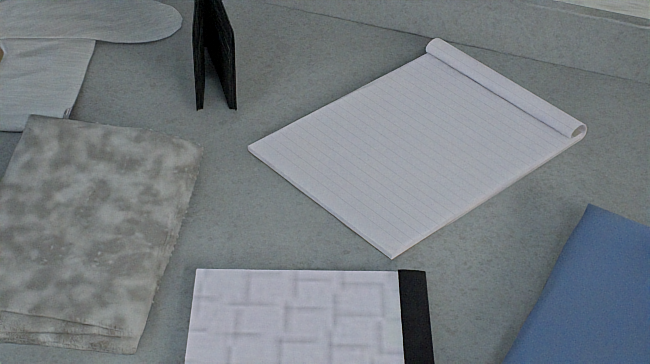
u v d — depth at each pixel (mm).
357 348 769
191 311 792
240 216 884
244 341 772
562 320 776
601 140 970
